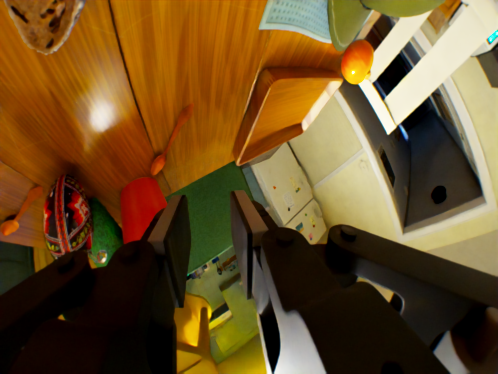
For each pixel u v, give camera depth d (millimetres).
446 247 568
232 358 1611
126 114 121
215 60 142
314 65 244
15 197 51
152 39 88
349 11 122
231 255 2346
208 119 214
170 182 286
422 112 2935
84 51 56
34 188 69
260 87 197
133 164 179
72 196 89
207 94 175
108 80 85
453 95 397
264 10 117
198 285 2052
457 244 464
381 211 1285
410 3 59
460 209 470
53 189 75
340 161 1690
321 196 2146
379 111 329
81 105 78
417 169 1829
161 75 118
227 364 1527
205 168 336
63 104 64
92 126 98
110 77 84
